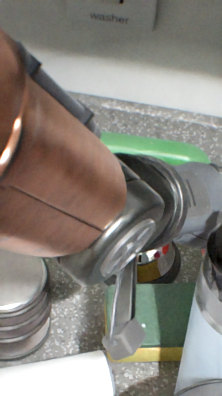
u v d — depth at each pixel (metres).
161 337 0.727
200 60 0.800
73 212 0.379
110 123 0.867
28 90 0.280
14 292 0.680
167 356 0.742
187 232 0.595
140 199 0.448
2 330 0.693
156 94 0.846
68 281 0.793
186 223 0.585
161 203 0.465
